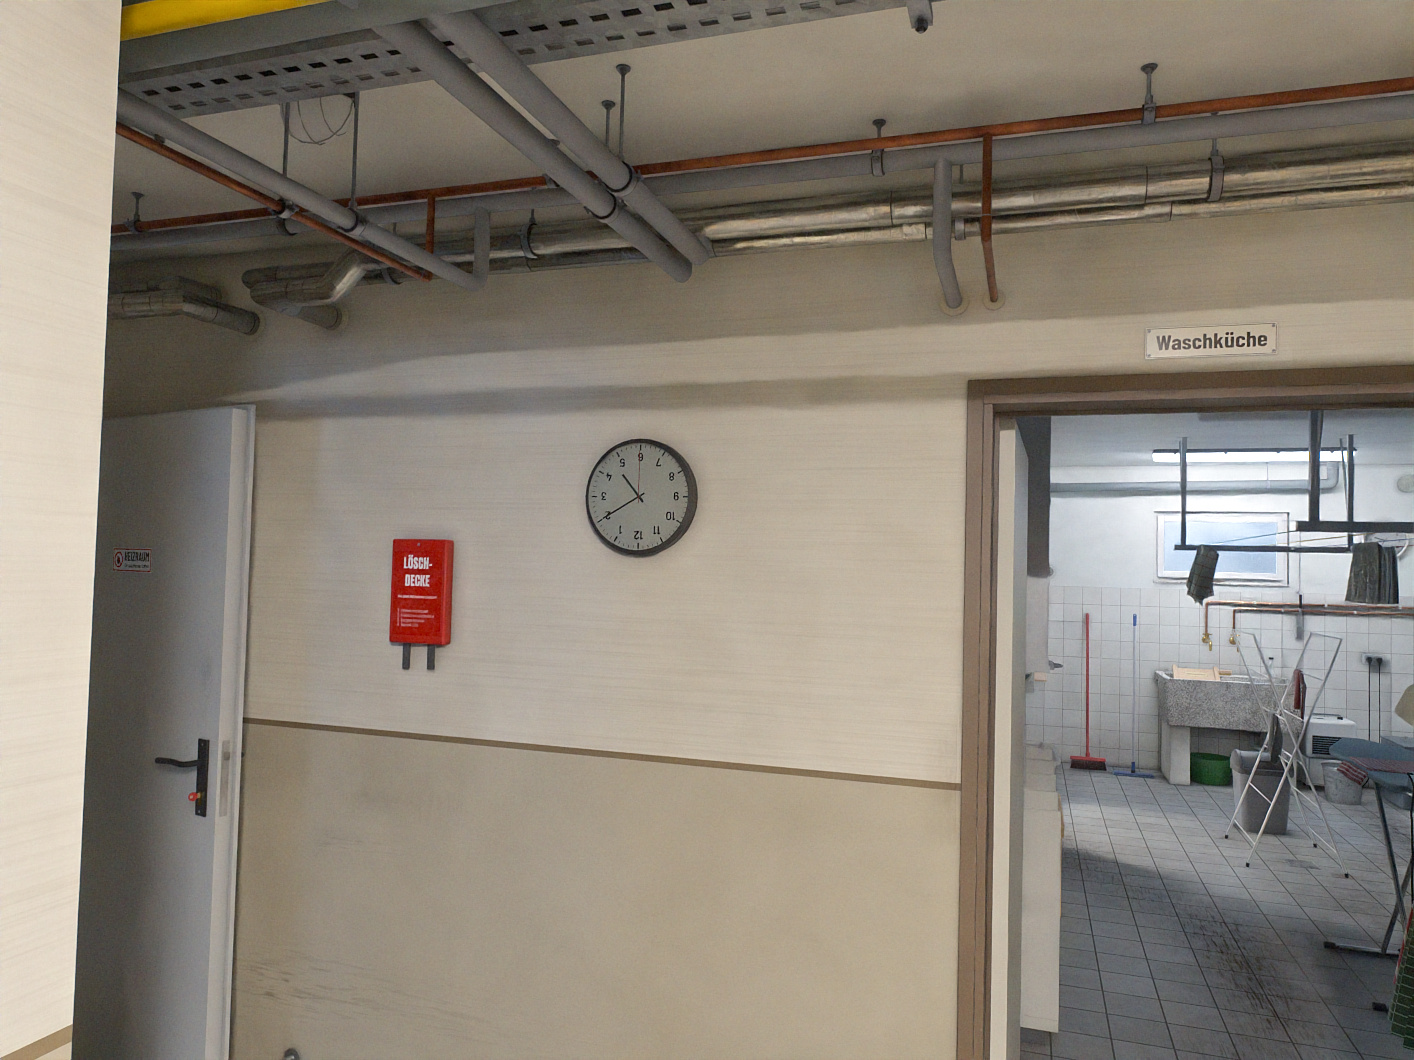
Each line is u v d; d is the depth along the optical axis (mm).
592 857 2496
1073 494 8228
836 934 2292
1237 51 1676
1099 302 2167
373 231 1861
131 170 2327
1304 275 2042
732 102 1908
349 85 1613
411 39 1287
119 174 2354
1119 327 2152
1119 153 2094
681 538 2456
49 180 957
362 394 2780
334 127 1875
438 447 2693
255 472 2889
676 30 1421
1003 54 1705
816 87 1839
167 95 1665
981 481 2219
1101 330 2163
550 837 2536
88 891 2812
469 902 2603
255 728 2850
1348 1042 3342
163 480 2708
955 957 2206
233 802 2553
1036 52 1696
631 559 2497
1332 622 7591
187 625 2620
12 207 922
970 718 2205
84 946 2810
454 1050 2599
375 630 2733
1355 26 1591
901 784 2259
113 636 2803
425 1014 2631
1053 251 2202
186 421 2664
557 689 2547
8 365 921
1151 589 8007
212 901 2515
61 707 976
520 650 2586
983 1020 2171
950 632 2239
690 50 1718
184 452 2662
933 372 2275
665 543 2430
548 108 1475
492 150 2160
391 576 2680
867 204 2051
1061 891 4851
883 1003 2252
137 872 2690
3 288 915
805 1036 2305
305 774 2787
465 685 2634
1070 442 6733
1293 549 6047
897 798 2261
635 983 2445
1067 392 2170
